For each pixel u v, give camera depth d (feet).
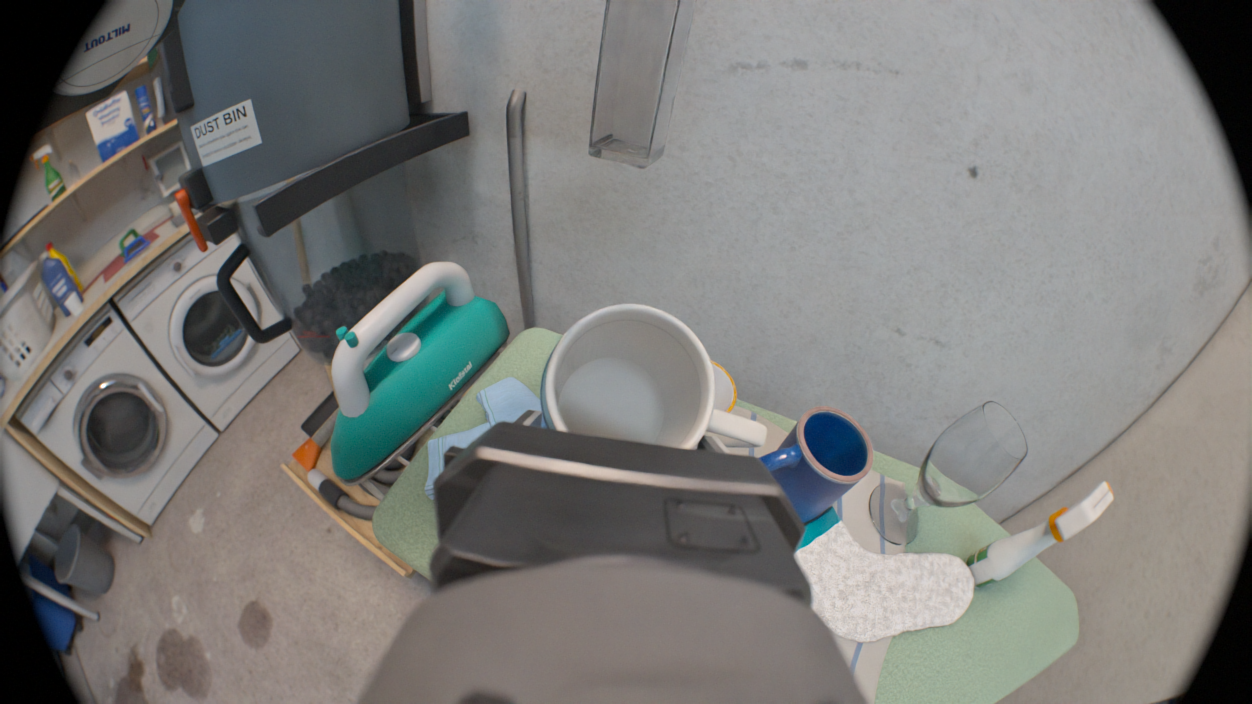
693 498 0.323
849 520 1.161
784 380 1.855
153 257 2.016
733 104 1.093
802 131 1.064
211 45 0.406
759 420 1.431
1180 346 0.537
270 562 2.856
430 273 1.217
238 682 1.803
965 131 0.785
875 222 1.162
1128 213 0.527
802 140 1.086
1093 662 0.576
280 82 0.653
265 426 3.995
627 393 0.926
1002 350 1.187
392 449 1.190
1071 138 0.554
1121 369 0.835
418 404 1.239
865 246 1.240
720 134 1.189
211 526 2.837
